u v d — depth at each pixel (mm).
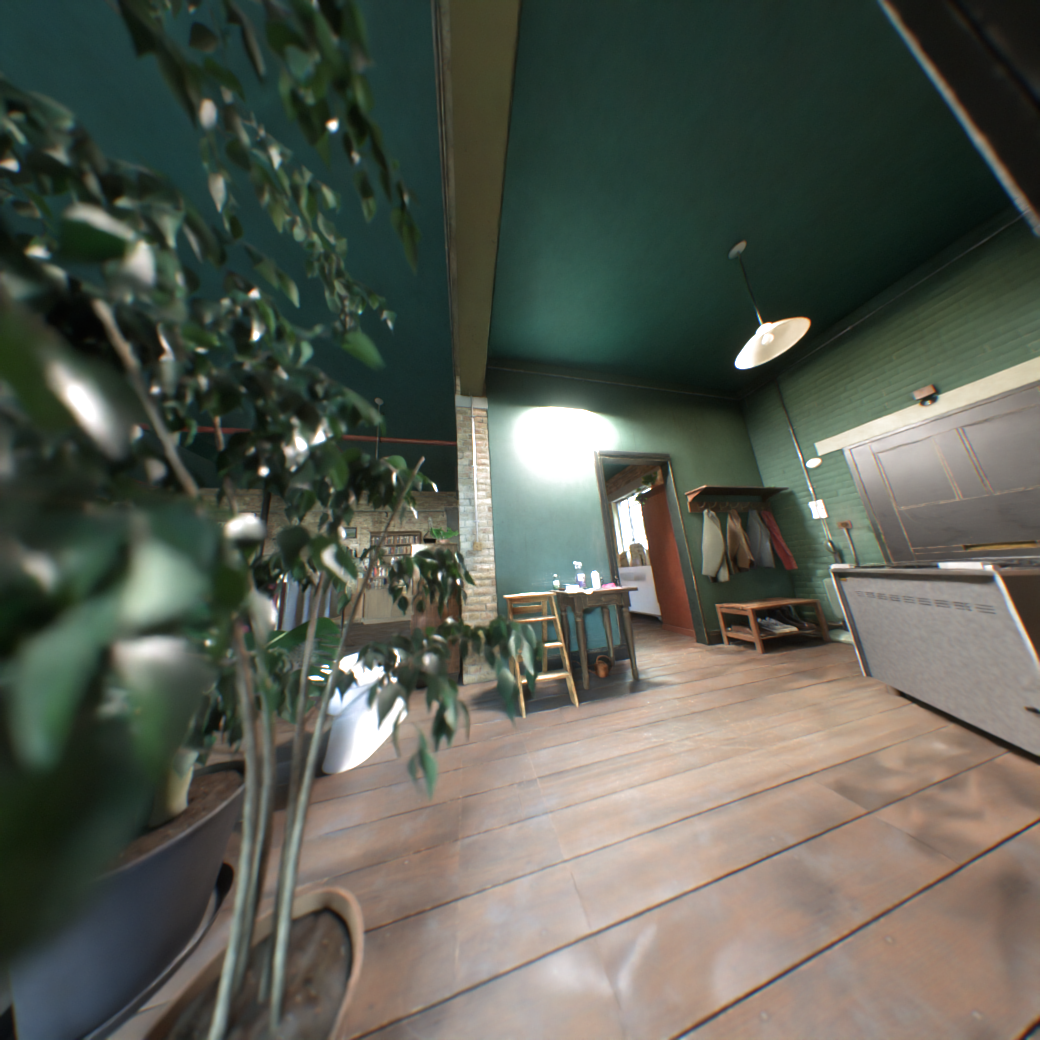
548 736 1231
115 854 77
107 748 83
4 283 277
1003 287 1697
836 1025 427
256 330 431
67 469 211
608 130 1293
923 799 803
